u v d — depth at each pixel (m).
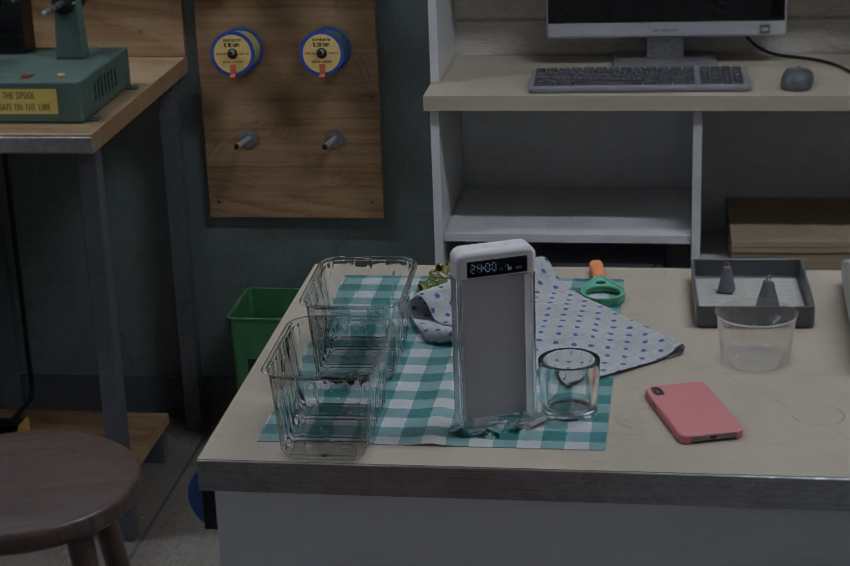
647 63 3.779
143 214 4.233
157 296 4.299
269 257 4.224
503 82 3.714
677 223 3.756
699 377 2.146
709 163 3.978
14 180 4.250
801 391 2.096
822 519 1.922
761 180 3.974
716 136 3.955
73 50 3.669
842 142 3.920
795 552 1.940
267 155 4.116
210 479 1.982
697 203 3.641
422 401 2.105
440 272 2.540
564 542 1.975
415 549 2.005
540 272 2.411
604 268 2.531
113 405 3.682
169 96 4.038
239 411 2.100
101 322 3.623
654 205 3.881
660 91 3.583
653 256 3.783
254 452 1.990
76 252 4.290
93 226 3.554
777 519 1.930
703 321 2.295
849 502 1.883
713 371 2.162
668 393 2.078
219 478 1.980
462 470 1.935
